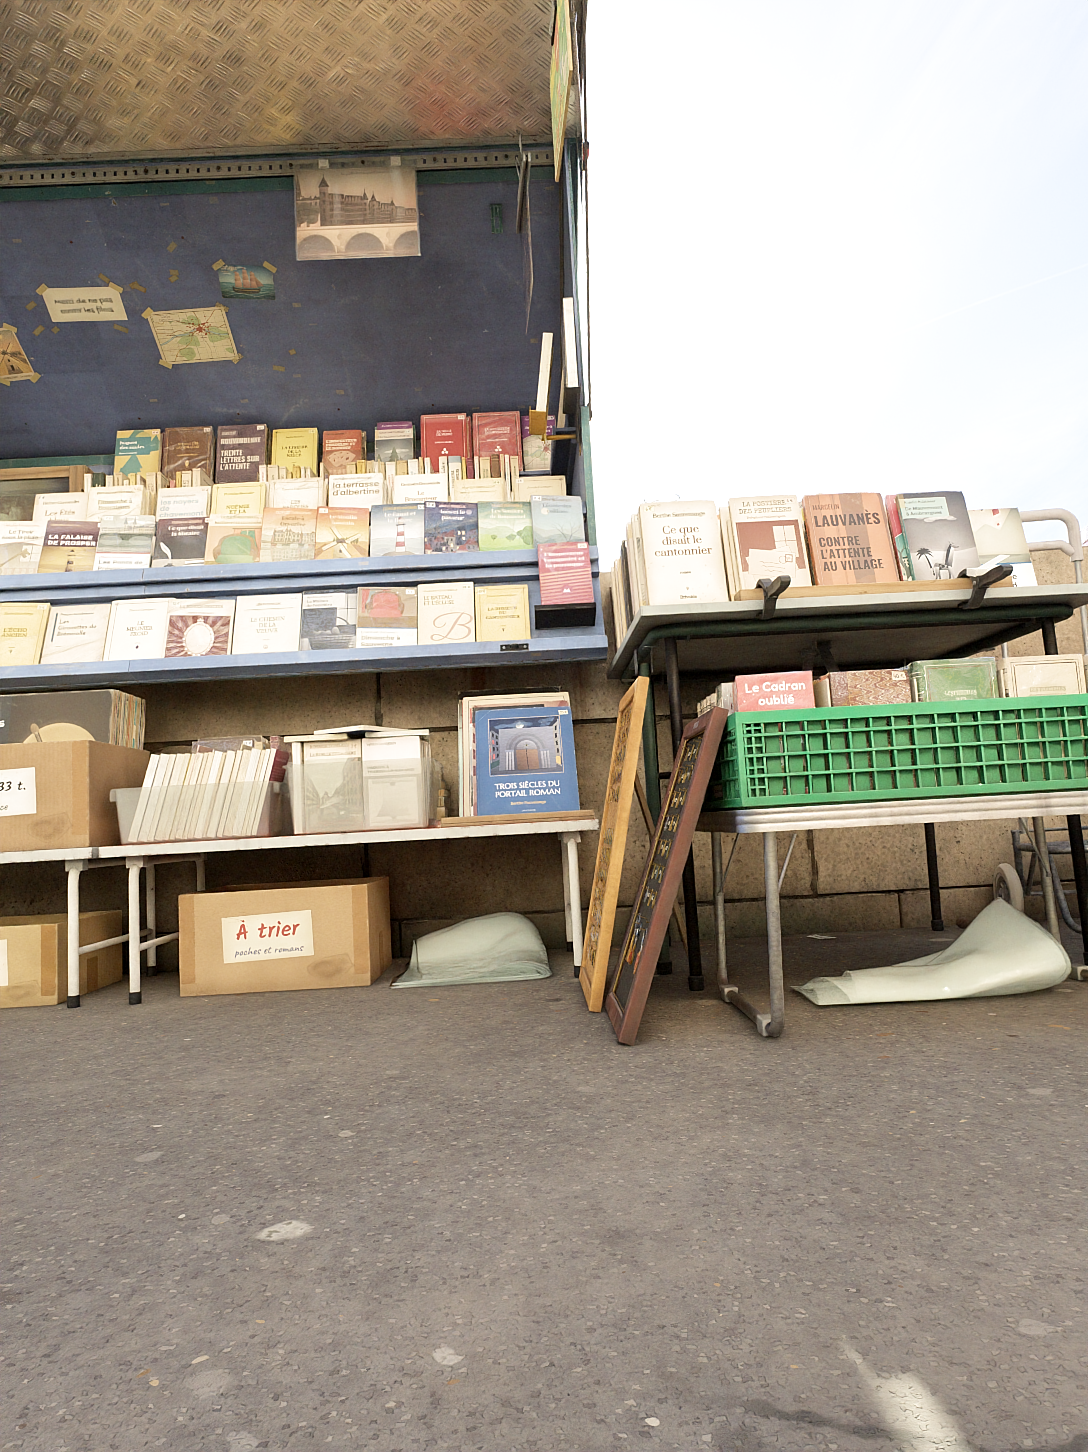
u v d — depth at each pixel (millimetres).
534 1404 490
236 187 2424
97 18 1991
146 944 1856
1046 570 2379
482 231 2541
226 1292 630
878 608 1638
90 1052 1394
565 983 1759
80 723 1963
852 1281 598
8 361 2724
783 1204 721
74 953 1804
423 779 1899
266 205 2466
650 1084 1064
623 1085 1066
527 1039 1320
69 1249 712
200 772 1844
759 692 1298
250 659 2042
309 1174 841
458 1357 537
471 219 2518
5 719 1964
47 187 2400
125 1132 995
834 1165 793
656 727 2324
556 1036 1329
